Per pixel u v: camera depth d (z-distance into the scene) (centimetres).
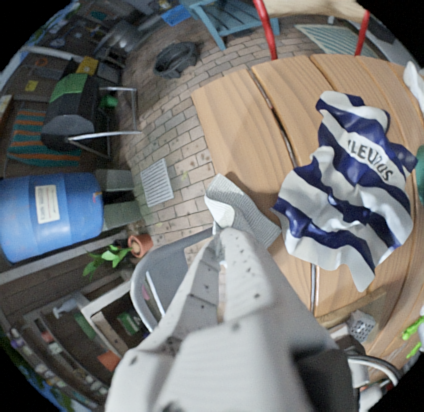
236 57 68.7
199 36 72.3
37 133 50.6
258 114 12.1
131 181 123.8
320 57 7.0
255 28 52.1
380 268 8.3
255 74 11.3
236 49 66.3
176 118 97.2
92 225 80.8
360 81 5.7
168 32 82.0
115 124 131.4
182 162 100.9
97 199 82.0
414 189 5.0
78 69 54.6
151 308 118.3
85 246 97.8
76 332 58.1
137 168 121.3
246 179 13.8
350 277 10.3
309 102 9.7
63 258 73.9
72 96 48.3
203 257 7.0
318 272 12.1
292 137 11.3
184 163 100.3
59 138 61.4
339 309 10.7
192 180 99.9
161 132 104.7
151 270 23.4
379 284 8.2
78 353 44.5
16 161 36.6
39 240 41.3
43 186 44.9
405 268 5.8
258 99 11.7
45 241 46.0
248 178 13.7
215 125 14.0
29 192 34.7
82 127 69.6
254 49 61.3
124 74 119.3
